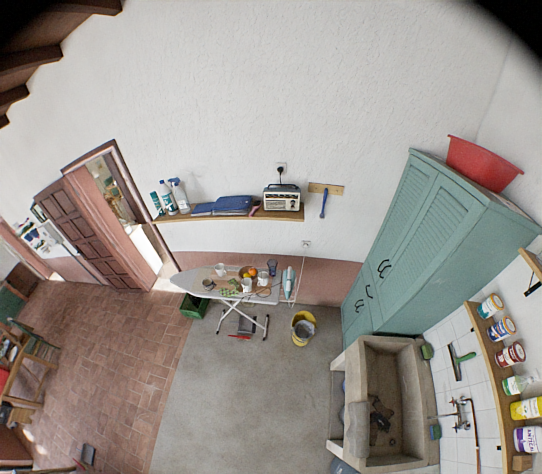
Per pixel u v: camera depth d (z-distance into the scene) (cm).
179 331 222.8
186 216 120.6
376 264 130.1
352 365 119.0
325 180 104.4
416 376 98.3
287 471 130.5
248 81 59.5
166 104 68.7
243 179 112.8
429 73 33.7
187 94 64.8
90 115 63.9
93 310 251.6
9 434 100.3
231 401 172.9
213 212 114.9
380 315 116.8
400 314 98.2
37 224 155.8
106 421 153.0
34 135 59.5
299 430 152.9
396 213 97.6
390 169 86.3
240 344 209.6
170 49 41.1
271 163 100.8
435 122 53.0
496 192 39.1
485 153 31.1
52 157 82.7
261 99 67.7
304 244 152.7
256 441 149.0
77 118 62.5
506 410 31.6
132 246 215.7
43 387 166.8
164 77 54.4
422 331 112.0
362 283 156.2
